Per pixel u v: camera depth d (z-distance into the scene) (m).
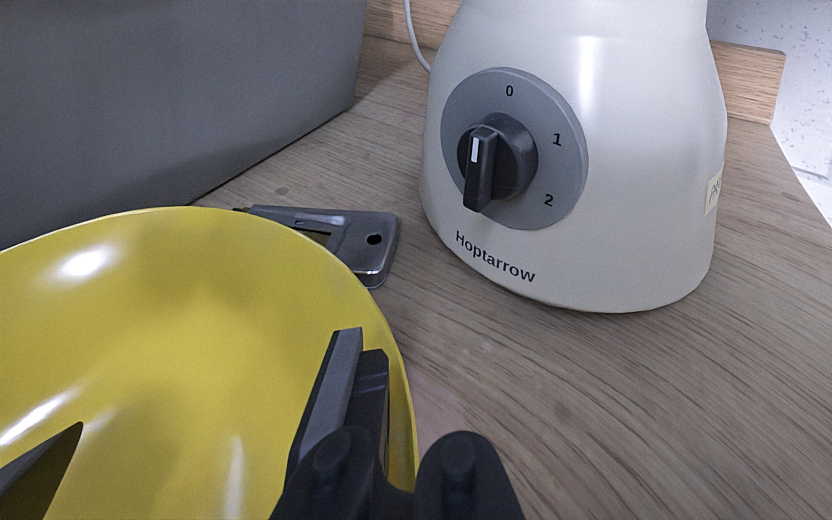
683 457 0.169
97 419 0.153
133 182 0.228
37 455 0.097
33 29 0.180
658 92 0.187
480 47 0.214
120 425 0.152
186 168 0.255
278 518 0.064
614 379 0.182
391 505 0.068
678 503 0.161
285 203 0.271
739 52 0.408
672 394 0.182
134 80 0.217
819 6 0.393
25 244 0.152
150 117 0.228
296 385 0.143
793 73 0.410
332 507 0.063
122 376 0.156
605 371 0.184
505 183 0.178
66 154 0.200
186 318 0.159
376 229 0.240
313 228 0.245
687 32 0.198
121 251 0.158
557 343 0.192
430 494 0.061
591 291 0.191
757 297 0.227
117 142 0.216
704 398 0.183
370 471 0.066
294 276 0.151
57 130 0.195
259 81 0.291
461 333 0.194
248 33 0.274
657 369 0.188
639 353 0.192
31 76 0.183
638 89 0.185
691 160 0.189
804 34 0.401
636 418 0.173
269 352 0.151
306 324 0.145
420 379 0.175
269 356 0.151
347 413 0.083
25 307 0.152
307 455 0.070
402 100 0.418
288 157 0.319
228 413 0.148
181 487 0.143
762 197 0.303
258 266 0.157
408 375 0.176
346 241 0.231
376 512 0.068
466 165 0.188
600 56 0.188
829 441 0.187
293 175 0.299
